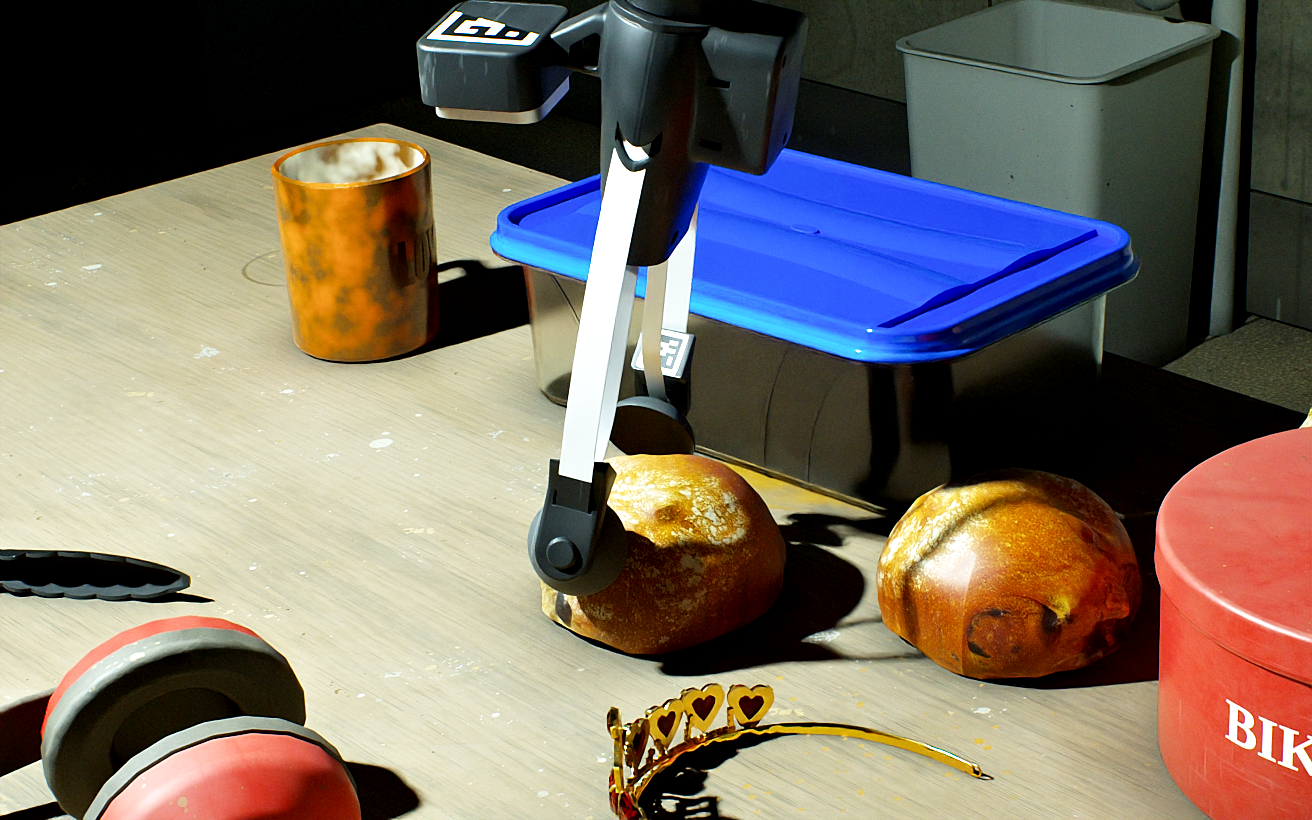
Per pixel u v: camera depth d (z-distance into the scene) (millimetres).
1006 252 1205
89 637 1106
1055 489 1055
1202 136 3188
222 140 4318
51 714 938
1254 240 3347
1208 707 919
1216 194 3285
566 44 992
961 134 3144
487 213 1586
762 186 1314
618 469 1081
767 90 962
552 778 982
